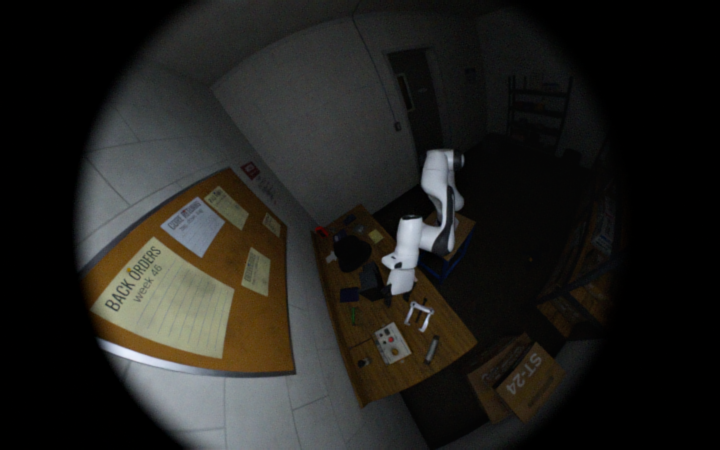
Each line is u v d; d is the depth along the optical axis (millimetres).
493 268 1041
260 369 229
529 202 1137
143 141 156
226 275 335
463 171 2116
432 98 1628
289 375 293
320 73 997
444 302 593
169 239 202
